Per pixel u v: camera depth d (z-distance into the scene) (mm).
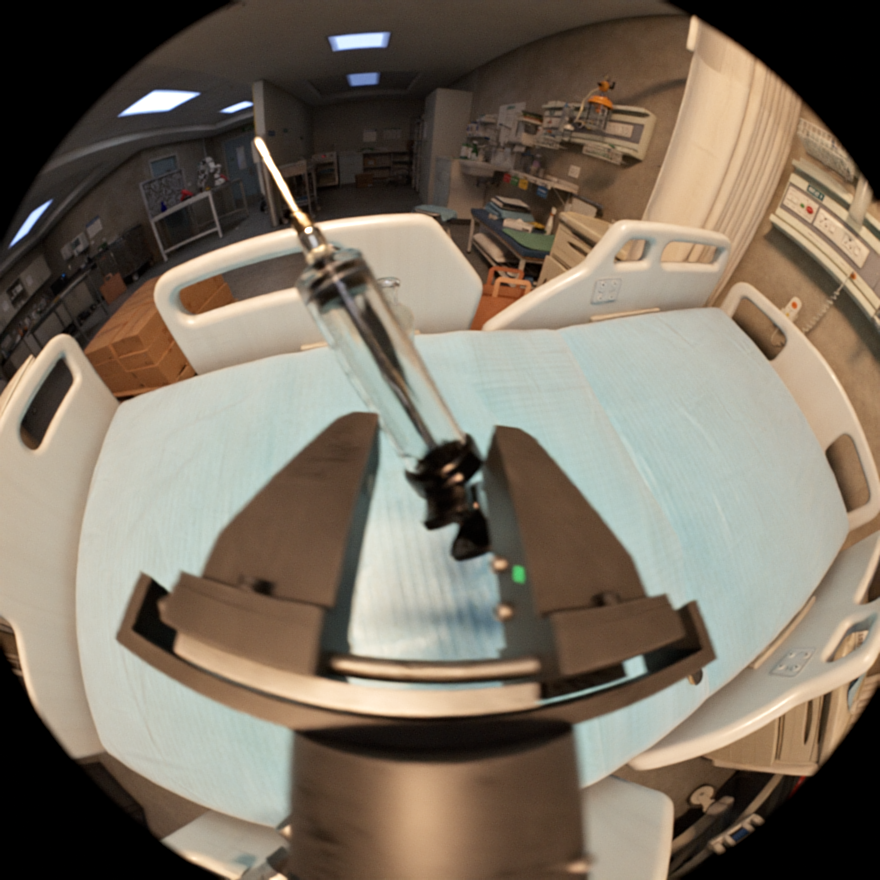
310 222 76
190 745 115
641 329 577
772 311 446
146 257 2347
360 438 88
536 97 1081
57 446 195
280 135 2012
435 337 550
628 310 649
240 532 55
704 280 555
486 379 490
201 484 333
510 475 85
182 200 2238
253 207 4187
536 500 78
